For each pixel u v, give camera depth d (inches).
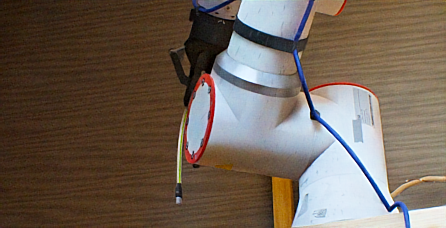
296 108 50.71
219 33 63.96
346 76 80.46
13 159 84.93
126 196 79.96
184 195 78.60
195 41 65.00
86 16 91.36
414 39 80.60
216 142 49.40
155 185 79.79
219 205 77.30
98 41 89.36
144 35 88.30
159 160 80.94
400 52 80.30
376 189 47.83
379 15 82.77
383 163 51.51
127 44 88.28
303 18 47.81
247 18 48.69
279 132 50.04
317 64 81.81
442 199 72.58
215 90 49.63
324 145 50.78
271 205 76.11
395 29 81.60
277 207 74.35
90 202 80.56
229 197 77.44
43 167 83.64
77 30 90.74
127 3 90.85
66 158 83.50
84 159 82.96
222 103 49.35
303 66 82.08
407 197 73.43
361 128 51.45
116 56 87.88
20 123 86.80
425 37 80.42
